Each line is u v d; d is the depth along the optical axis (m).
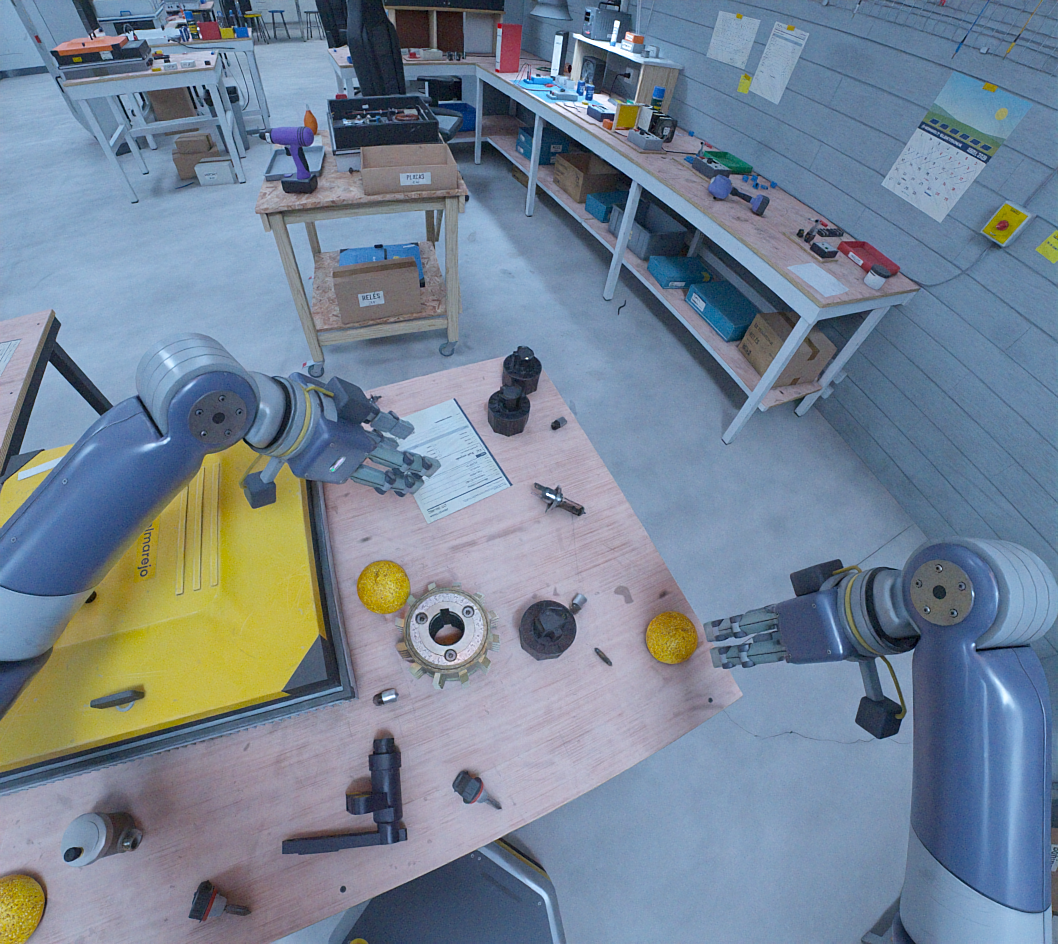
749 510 1.743
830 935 0.947
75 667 0.346
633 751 0.511
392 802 0.428
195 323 2.040
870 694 0.284
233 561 0.424
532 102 2.416
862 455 1.980
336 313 1.802
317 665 0.388
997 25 1.033
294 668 0.384
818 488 1.854
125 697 0.327
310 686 0.386
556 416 0.811
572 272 2.596
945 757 0.199
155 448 0.235
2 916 0.311
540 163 3.070
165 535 0.420
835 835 1.091
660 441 1.898
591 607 0.617
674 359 2.229
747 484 1.819
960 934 0.171
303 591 0.427
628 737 0.520
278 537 0.456
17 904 0.321
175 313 2.073
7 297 2.045
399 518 0.663
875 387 1.825
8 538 0.208
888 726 0.268
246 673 0.374
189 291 2.188
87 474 0.220
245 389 0.265
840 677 1.374
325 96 4.583
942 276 1.434
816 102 1.621
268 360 1.934
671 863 1.037
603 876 1.010
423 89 5.016
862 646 0.279
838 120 1.571
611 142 1.956
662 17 2.132
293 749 0.468
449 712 0.518
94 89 2.177
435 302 1.901
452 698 0.528
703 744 1.227
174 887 0.372
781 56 1.667
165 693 0.352
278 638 0.397
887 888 1.013
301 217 1.334
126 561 0.398
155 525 0.424
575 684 0.554
